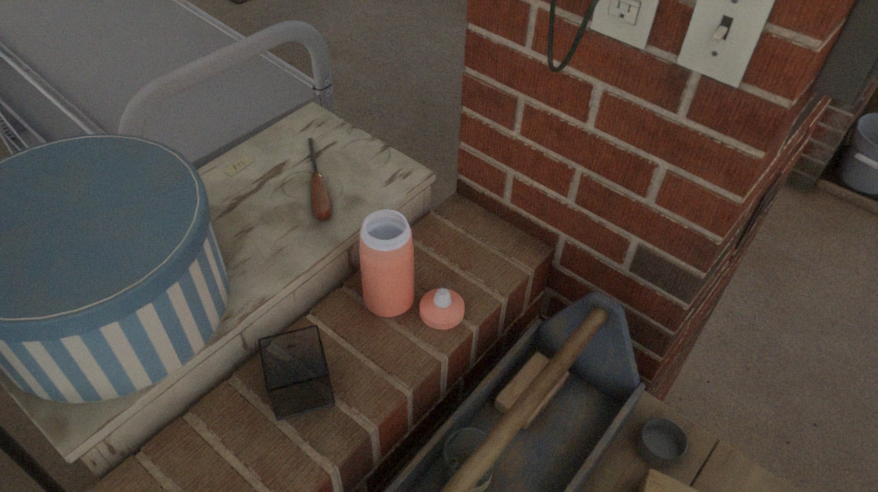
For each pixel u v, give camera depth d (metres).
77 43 1.456
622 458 0.950
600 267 1.016
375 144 1.132
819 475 1.724
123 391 0.795
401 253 0.875
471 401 0.929
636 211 0.904
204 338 0.847
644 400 1.014
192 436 0.837
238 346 0.901
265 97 1.337
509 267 1.036
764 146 0.730
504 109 0.959
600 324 0.884
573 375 1.029
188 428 0.844
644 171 0.857
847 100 0.727
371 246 0.866
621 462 0.946
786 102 0.690
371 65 2.959
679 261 0.910
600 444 0.890
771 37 0.660
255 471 0.808
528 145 0.971
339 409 0.867
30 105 1.672
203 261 0.803
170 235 0.752
